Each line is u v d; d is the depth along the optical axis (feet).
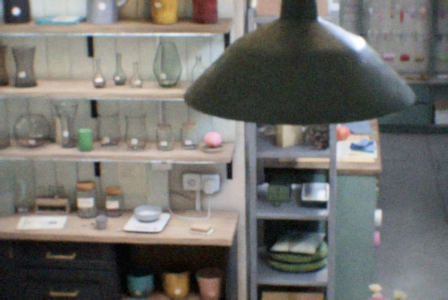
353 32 30.121
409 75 29.886
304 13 6.000
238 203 15.990
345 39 5.982
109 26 14.443
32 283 15.522
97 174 15.941
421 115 29.428
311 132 15.803
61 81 15.414
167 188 15.908
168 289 15.684
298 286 16.845
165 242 14.965
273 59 5.809
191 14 15.017
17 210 15.856
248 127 16.329
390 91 5.893
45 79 15.570
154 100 15.486
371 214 17.656
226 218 15.643
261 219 17.619
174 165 15.908
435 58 29.984
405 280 19.815
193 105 5.991
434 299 18.957
